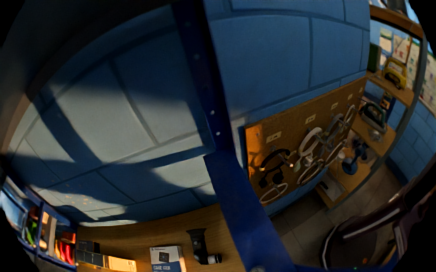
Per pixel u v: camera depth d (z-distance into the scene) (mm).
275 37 221
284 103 322
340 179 778
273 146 379
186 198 438
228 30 196
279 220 1099
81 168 245
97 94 183
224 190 232
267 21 199
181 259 285
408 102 186
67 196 276
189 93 241
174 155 312
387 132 453
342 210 896
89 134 213
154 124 253
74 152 217
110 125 222
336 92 351
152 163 306
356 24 229
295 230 965
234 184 237
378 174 912
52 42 65
